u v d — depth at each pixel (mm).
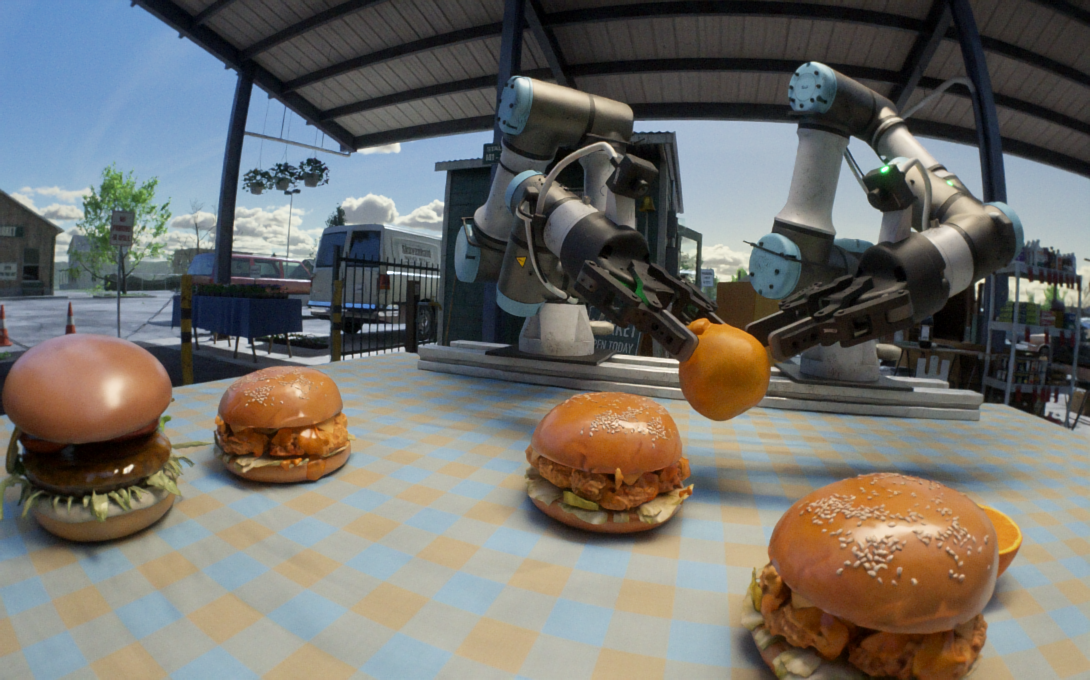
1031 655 86
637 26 5208
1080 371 4639
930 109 5078
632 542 241
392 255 7181
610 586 198
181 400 429
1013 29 2855
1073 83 2881
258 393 270
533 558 222
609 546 237
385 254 7021
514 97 493
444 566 207
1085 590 101
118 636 102
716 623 167
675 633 162
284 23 5287
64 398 140
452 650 148
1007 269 2308
